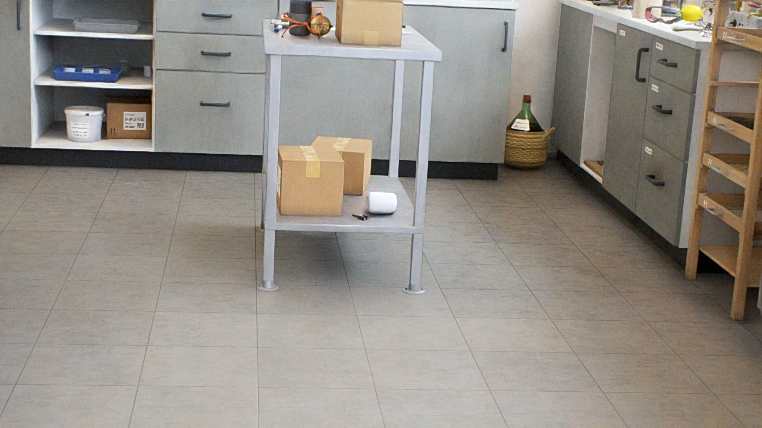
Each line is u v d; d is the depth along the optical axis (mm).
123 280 4518
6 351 3774
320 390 3605
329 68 6239
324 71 6240
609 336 4205
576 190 6399
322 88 6258
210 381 3627
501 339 4117
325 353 3901
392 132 5255
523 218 5755
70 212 5419
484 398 3613
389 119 6328
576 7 6522
